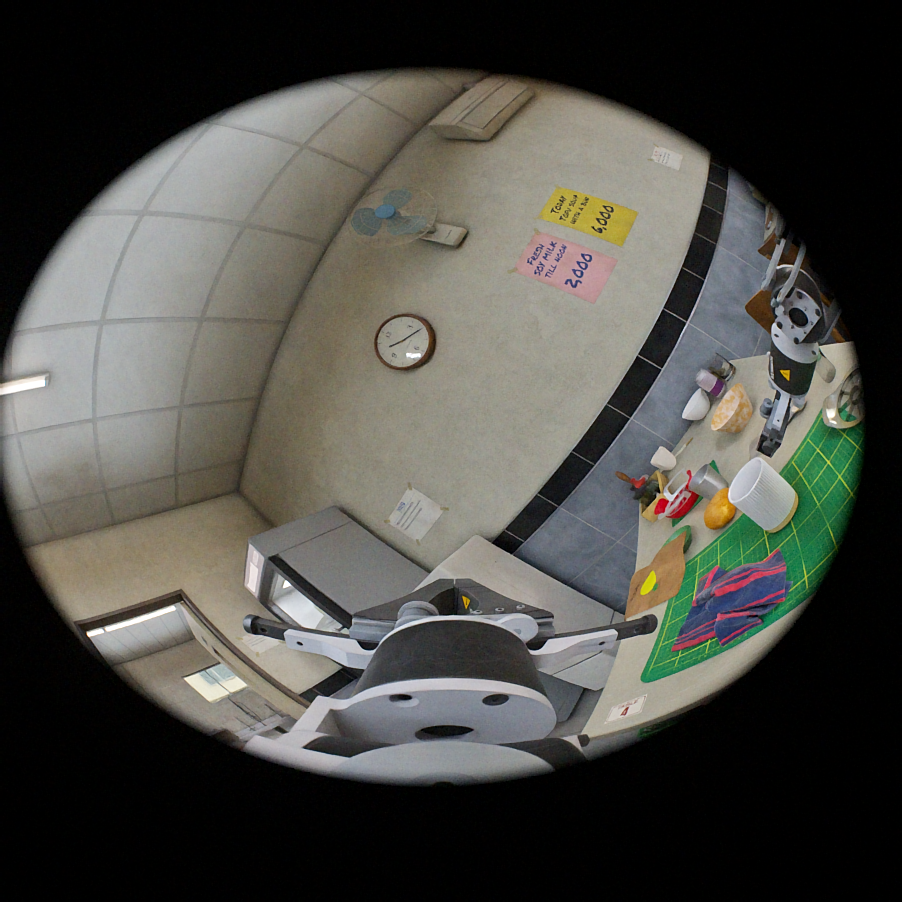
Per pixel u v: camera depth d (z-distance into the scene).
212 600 1.523
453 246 1.375
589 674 0.981
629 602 0.533
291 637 0.111
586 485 1.321
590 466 1.303
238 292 1.521
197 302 1.356
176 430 1.735
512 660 0.074
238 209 1.112
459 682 0.057
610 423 1.241
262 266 1.515
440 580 0.200
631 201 0.957
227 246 1.250
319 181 1.289
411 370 1.619
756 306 0.660
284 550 1.472
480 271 1.377
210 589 1.593
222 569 1.795
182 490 2.020
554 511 1.400
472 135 1.100
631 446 1.211
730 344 0.926
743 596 0.196
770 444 0.172
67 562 0.958
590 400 1.272
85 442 1.152
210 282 1.335
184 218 0.923
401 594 1.497
